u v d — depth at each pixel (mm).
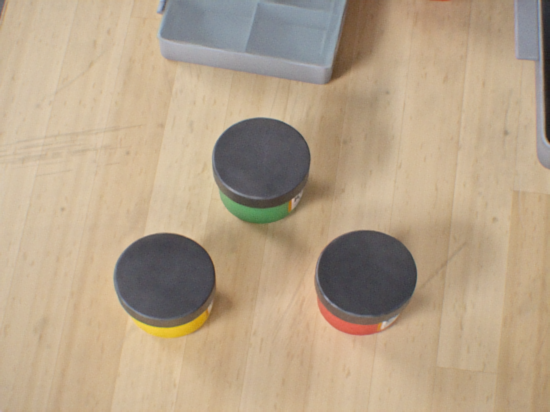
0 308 955
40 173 997
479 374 939
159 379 935
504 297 962
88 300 958
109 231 979
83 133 1010
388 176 998
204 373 938
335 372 939
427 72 1034
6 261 969
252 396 931
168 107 1019
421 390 934
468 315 956
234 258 972
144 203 988
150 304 891
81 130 1011
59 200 988
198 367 939
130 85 1027
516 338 950
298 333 950
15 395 929
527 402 931
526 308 959
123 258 904
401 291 896
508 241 979
